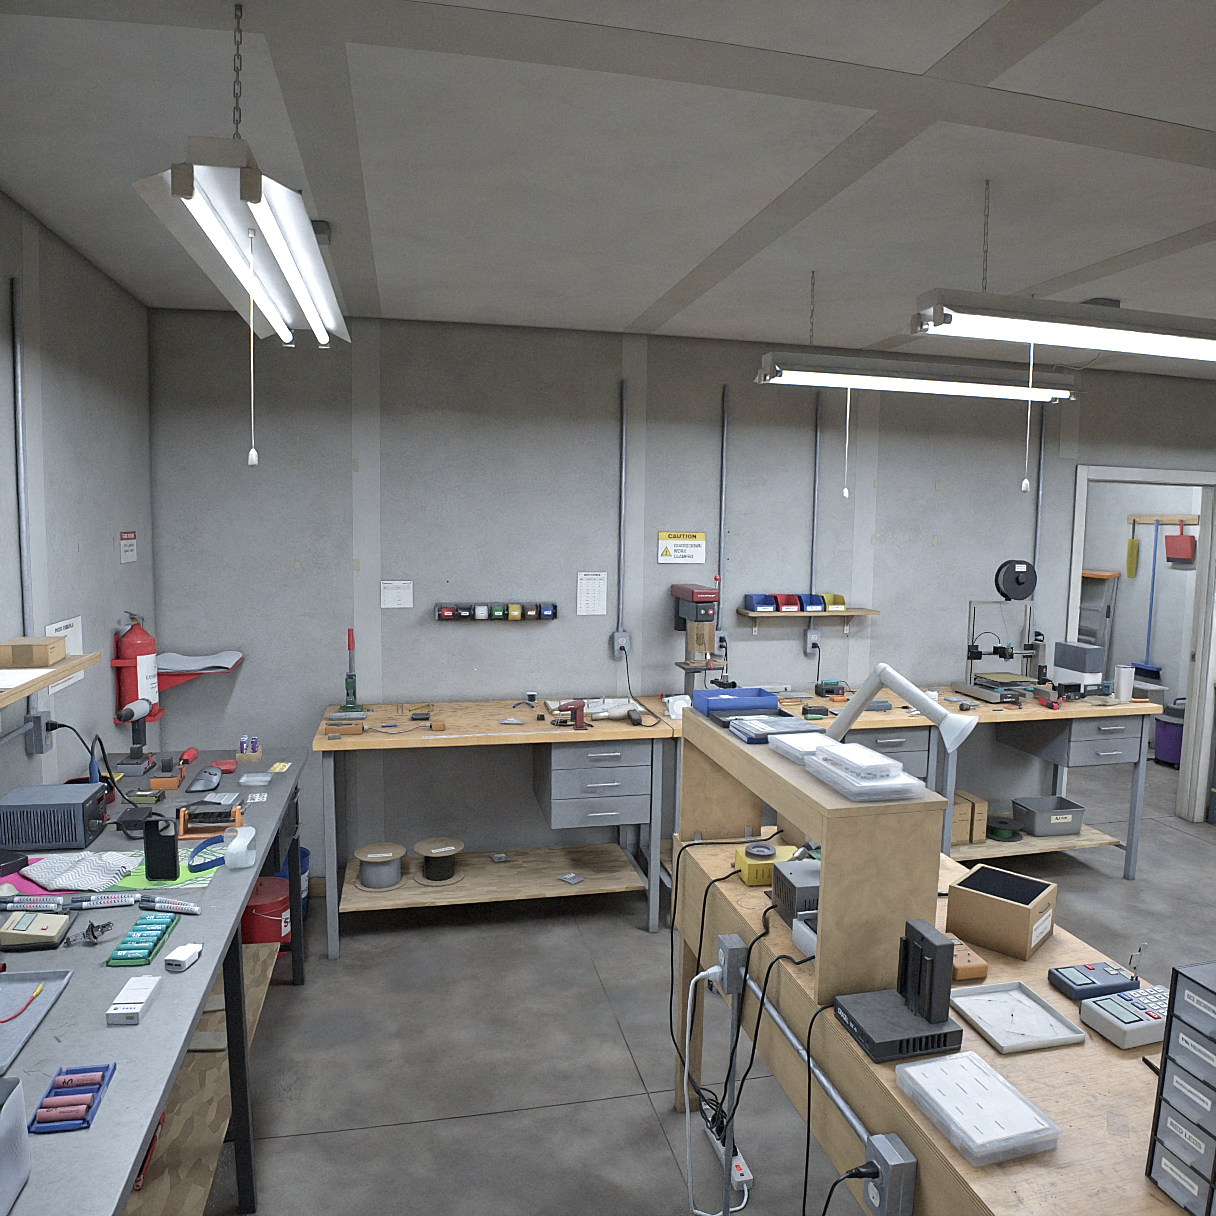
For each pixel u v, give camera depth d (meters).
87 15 1.447
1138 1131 1.253
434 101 1.800
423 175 2.207
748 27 1.502
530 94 1.768
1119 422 4.760
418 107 1.828
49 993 1.505
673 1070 2.780
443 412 3.946
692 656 4.125
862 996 1.570
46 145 1.984
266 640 3.872
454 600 4.042
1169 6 1.370
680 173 2.176
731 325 3.898
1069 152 1.966
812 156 2.051
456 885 3.759
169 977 1.584
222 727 3.866
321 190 2.307
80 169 2.135
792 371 2.905
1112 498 7.497
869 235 2.617
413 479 3.947
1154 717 6.889
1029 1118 1.246
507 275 3.141
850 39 1.530
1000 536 4.656
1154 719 6.891
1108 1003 1.533
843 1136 1.511
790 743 1.933
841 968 1.619
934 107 1.776
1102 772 6.237
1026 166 2.058
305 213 1.430
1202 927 3.772
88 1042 1.370
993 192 2.234
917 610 4.586
